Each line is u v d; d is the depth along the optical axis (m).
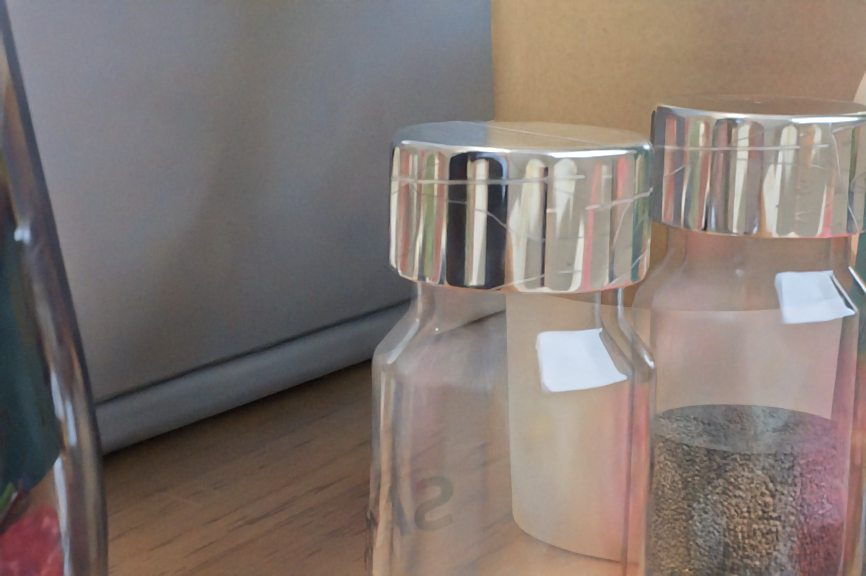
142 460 0.448
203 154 0.434
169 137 0.421
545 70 0.373
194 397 0.465
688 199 0.320
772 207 0.315
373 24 0.477
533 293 0.269
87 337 0.420
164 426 0.458
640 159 0.275
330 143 0.479
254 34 0.435
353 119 0.484
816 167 0.315
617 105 0.366
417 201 0.272
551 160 0.266
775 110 0.320
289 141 0.463
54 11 0.374
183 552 0.387
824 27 0.365
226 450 0.457
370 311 0.528
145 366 0.443
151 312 0.438
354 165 0.493
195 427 0.475
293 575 0.376
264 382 0.490
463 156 0.267
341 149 0.485
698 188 0.319
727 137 0.315
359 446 0.463
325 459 0.452
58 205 0.396
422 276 0.273
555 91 0.372
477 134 0.280
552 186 0.266
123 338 0.432
